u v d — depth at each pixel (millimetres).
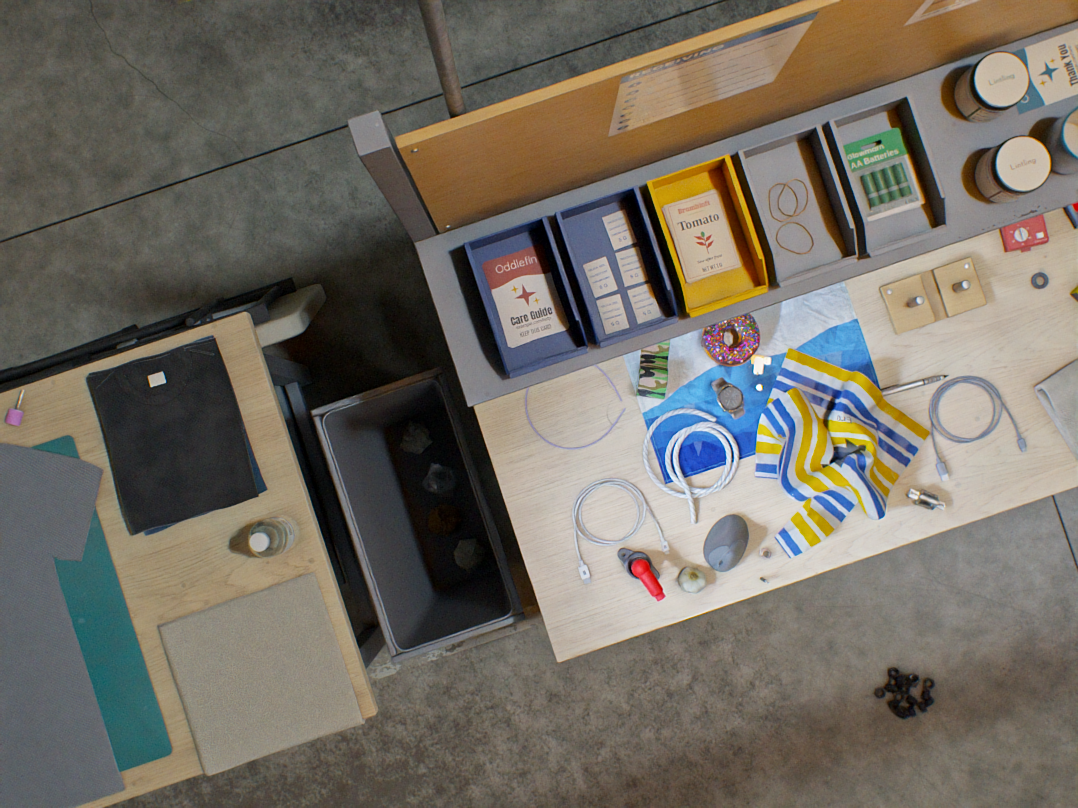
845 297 2400
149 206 3311
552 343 1943
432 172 1536
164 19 3327
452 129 1374
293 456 2438
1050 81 1961
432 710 3268
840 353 2397
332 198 3312
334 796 3261
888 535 2386
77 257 3306
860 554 2385
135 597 2422
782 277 1947
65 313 3302
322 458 3113
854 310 2401
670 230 1942
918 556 3282
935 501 2360
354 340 3300
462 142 1440
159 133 3317
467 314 1949
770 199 1951
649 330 1907
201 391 2383
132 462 2380
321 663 2413
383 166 1428
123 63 3324
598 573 2384
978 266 2403
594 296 1946
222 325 2439
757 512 2388
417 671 3271
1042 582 3280
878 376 2396
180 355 2381
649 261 1948
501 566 2585
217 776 3262
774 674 3272
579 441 2392
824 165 1919
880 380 2396
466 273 1951
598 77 1376
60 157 3315
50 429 2432
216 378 2386
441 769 3263
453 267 1951
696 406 2393
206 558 2424
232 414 2380
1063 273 2403
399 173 1486
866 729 3267
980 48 1928
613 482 2383
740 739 3266
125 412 2379
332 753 3264
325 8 3329
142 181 3313
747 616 3277
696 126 1794
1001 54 1867
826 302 2400
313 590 2417
